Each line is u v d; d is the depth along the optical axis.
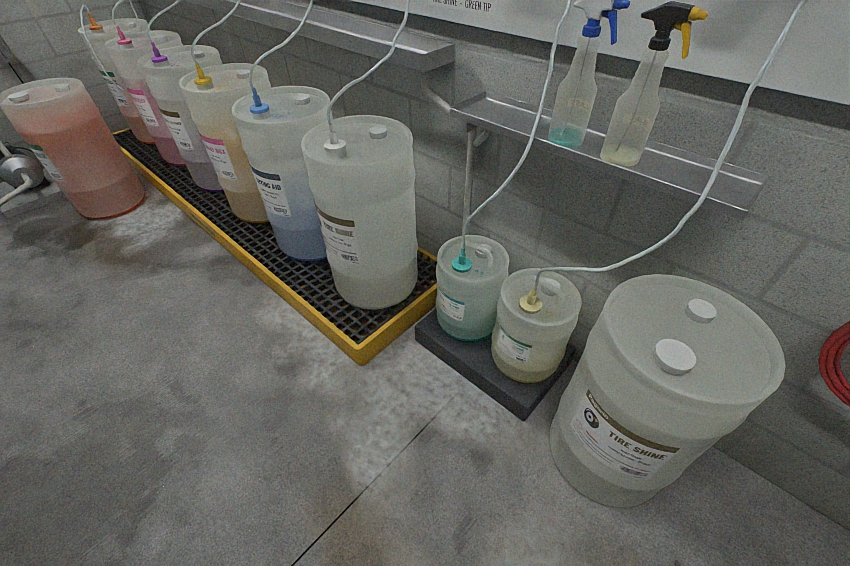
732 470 1.319
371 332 1.589
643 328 0.933
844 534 1.189
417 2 1.209
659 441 0.914
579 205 1.233
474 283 1.329
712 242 1.027
